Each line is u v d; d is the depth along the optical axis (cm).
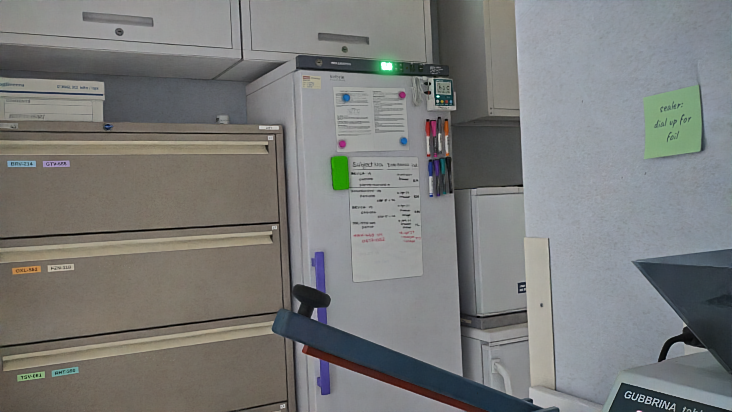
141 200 205.2
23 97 197.9
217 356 215.2
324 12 244.5
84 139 197.9
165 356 207.5
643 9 82.5
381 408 227.9
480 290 251.8
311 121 218.0
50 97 200.9
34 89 198.8
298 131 219.6
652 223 82.6
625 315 86.7
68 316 194.7
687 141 77.4
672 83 79.3
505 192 257.4
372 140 228.4
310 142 217.7
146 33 214.3
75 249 198.2
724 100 73.7
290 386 226.7
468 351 254.0
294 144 222.5
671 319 80.8
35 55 210.1
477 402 81.8
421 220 237.4
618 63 86.1
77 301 195.9
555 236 97.2
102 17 210.4
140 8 213.6
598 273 90.4
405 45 260.8
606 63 87.8
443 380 79.5
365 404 225.0
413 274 235.1
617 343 88.1
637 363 85.4
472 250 255.3
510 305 257.6
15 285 188.4
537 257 100.3
